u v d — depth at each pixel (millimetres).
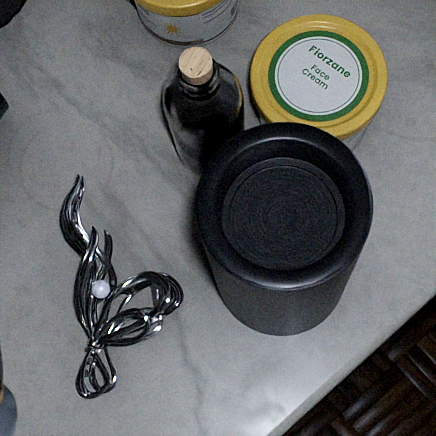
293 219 318
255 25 460
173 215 430
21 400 407
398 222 420
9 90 458
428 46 448
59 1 473
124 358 409
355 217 298
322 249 313
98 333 385
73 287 422
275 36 398
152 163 439
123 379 406
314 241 315
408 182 426
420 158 429
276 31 399
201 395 401
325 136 308
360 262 415
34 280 425
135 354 410
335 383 401
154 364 407
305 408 397
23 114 453
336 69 392
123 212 432
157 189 435
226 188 318
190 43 451
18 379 410
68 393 406
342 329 406
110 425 400
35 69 461
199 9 412
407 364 1248
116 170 440
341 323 407
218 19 438
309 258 313
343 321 407
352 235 296
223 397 400
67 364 410
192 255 423
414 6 456
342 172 304
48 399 406
